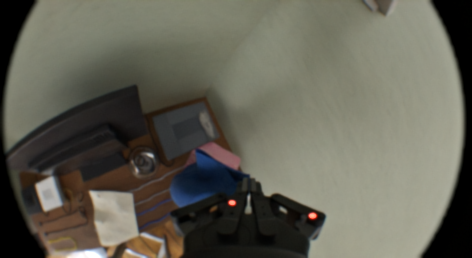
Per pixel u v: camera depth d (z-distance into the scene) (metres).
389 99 0.187
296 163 0.517
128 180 0.408
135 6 0.166
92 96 0.302
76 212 0.185
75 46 0.121
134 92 0.203
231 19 0.367
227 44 0.504
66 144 0.135
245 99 0.636
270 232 0.058
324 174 0.420
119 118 0.239
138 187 0.422
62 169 0.147
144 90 0.503
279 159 0.587
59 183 0.172
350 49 0.240
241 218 0.083
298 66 0.391
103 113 0.182
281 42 0.401
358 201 0.303
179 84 0.631
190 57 0.476
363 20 0.167
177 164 0.551
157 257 0.629
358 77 0.251
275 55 0.440
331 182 0.400
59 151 0.115
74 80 0.187
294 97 0.443
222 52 0.547
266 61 0.479
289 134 0.508
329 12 0.233
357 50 0.224
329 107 0.354
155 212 0.418
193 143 0.568
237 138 0.788
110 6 0.120
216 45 0.480
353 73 0.260
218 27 0.384
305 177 0.496
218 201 0.107
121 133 0.314
